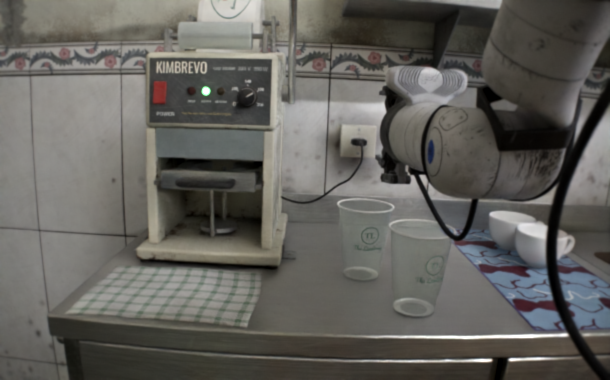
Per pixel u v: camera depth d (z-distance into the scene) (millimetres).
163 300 659
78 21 1028
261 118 772
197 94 764
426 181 1103
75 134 1084
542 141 301
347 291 726
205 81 760
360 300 694
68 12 1023
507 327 612
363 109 1069
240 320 613
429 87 487
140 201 1117
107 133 1084
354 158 1092
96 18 1027
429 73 483
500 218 1001
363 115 1072
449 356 594
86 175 1105
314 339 589
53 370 1223
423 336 590
